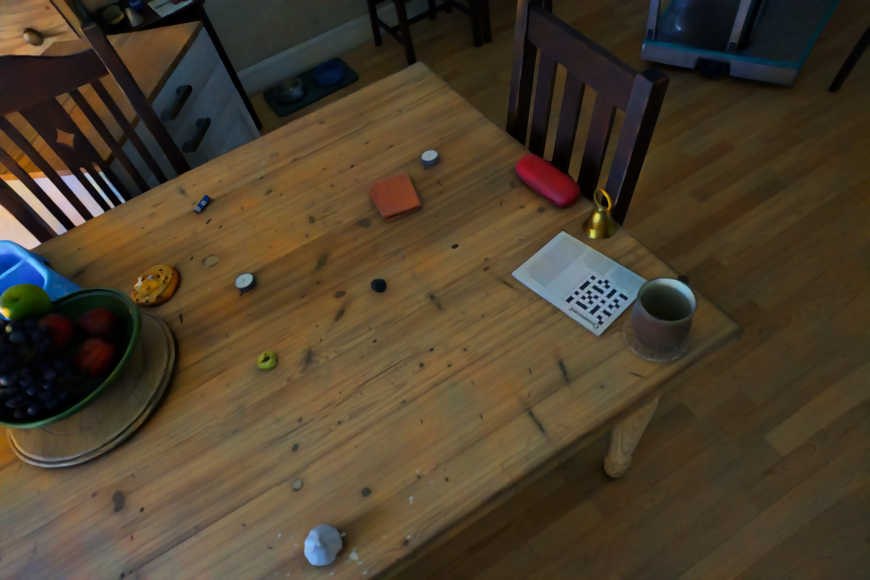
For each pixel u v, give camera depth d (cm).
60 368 83.4
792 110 216.3
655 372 79.8
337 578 70.3
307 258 107.2
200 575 73.5
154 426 89.5
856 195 185.1
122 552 77.4
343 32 300.8
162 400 92.5
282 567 72.3
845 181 189.6
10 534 82.5
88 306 96.5
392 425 82.1
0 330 78.4
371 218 111.1
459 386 84.0
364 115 134.2
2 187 121.9
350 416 84.2
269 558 73.3
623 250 94.5
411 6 310.5
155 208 126.0
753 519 131.2
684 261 181.1
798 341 156.8
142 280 108.8
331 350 92.5
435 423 81.0
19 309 86.1
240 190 124.4
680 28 241.1
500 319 90.2
